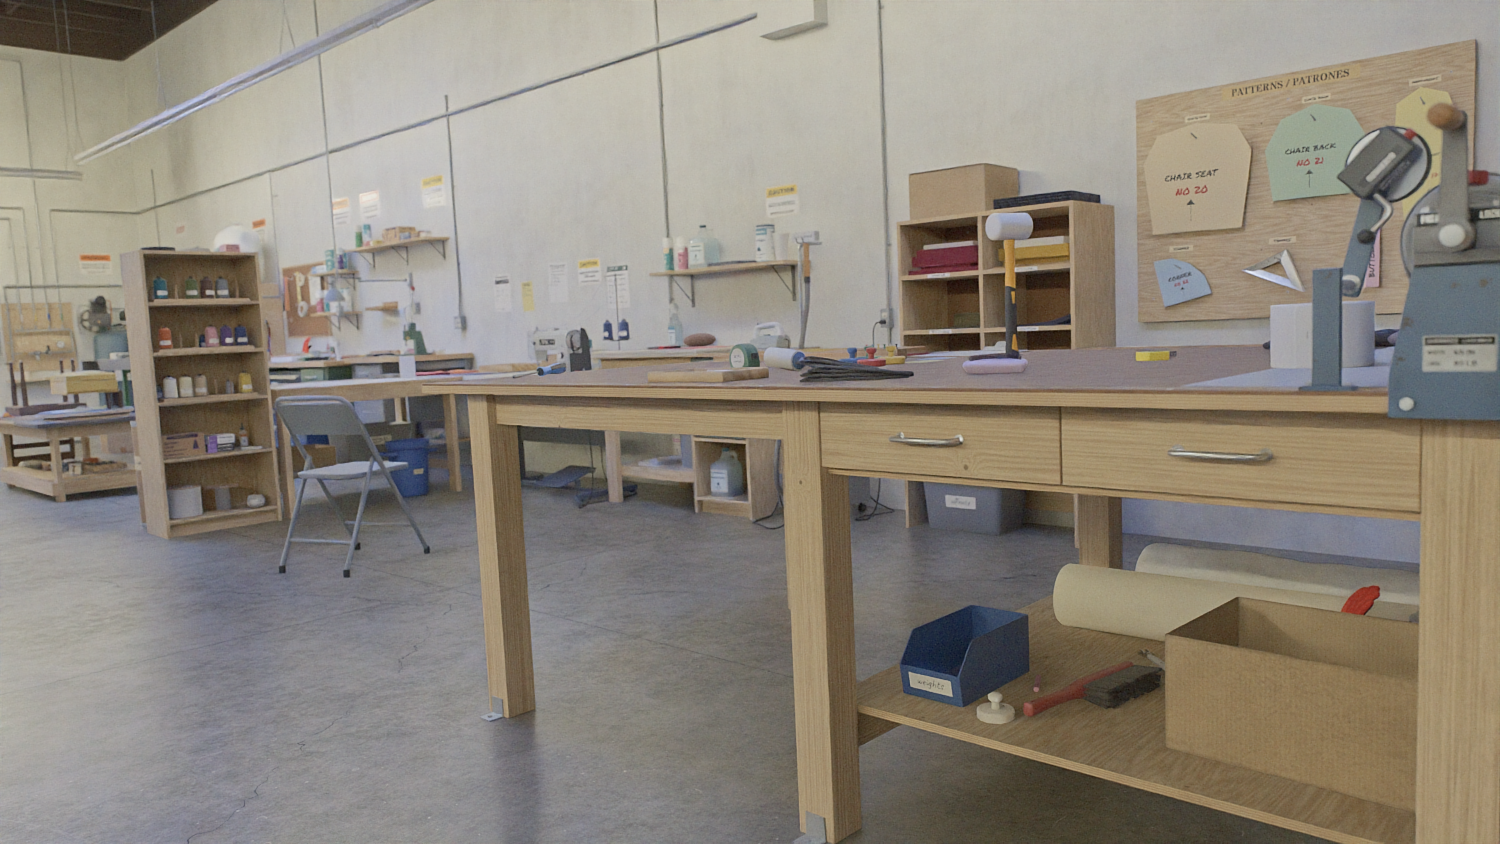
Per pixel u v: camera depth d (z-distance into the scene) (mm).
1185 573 2530
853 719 2081
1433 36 3806
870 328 5648
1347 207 4020
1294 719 1659
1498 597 1270
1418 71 3821
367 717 2863
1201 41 4351
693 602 3910
